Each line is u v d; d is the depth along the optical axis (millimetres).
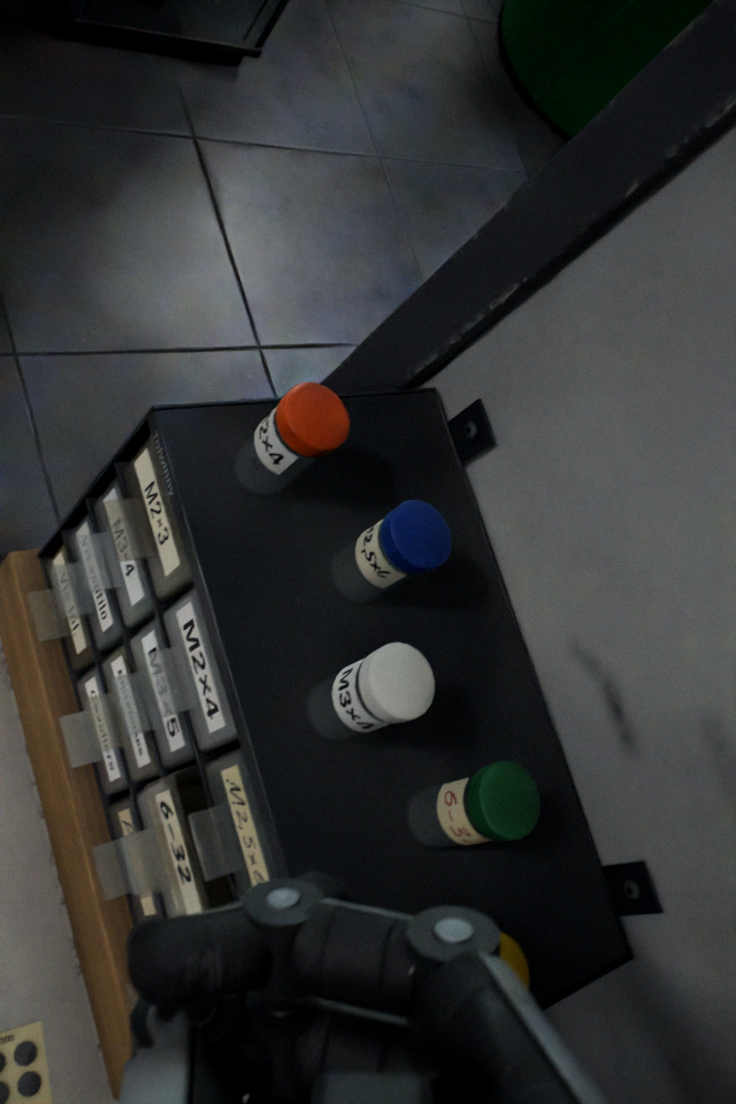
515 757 448
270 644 402
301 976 189
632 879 437
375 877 393
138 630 473
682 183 376
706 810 408
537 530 461
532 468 458
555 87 2522
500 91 2542
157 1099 174
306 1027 196
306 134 2129
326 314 1992
